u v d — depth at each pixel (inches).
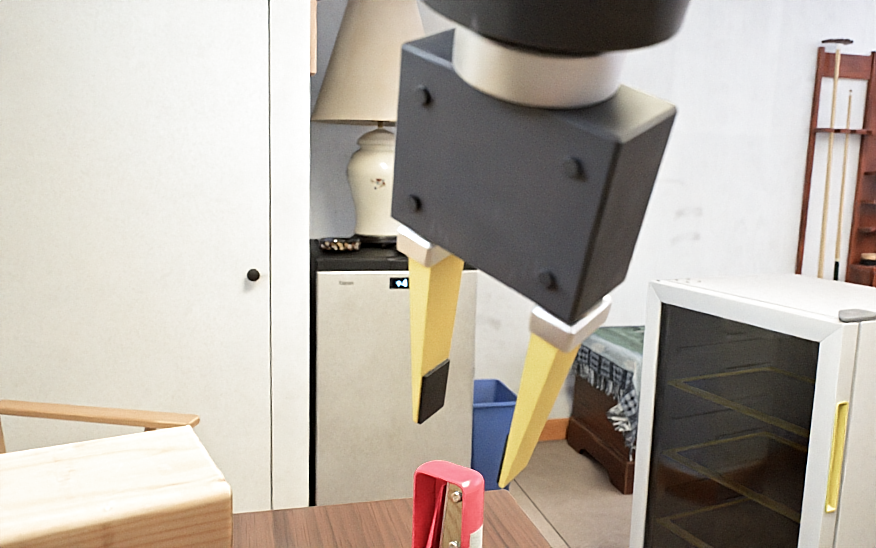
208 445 68.26
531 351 10.93
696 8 115.11
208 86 63.63
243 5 63.39
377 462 85.40
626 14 7.46
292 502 71.18
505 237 9.88
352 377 83.09
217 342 67.07
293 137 66.10
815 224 127.00
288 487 70.85
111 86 61.65
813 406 52.22
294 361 69.17
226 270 66.33
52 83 60.48
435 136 9.96
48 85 60.42
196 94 63.47
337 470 84.28
